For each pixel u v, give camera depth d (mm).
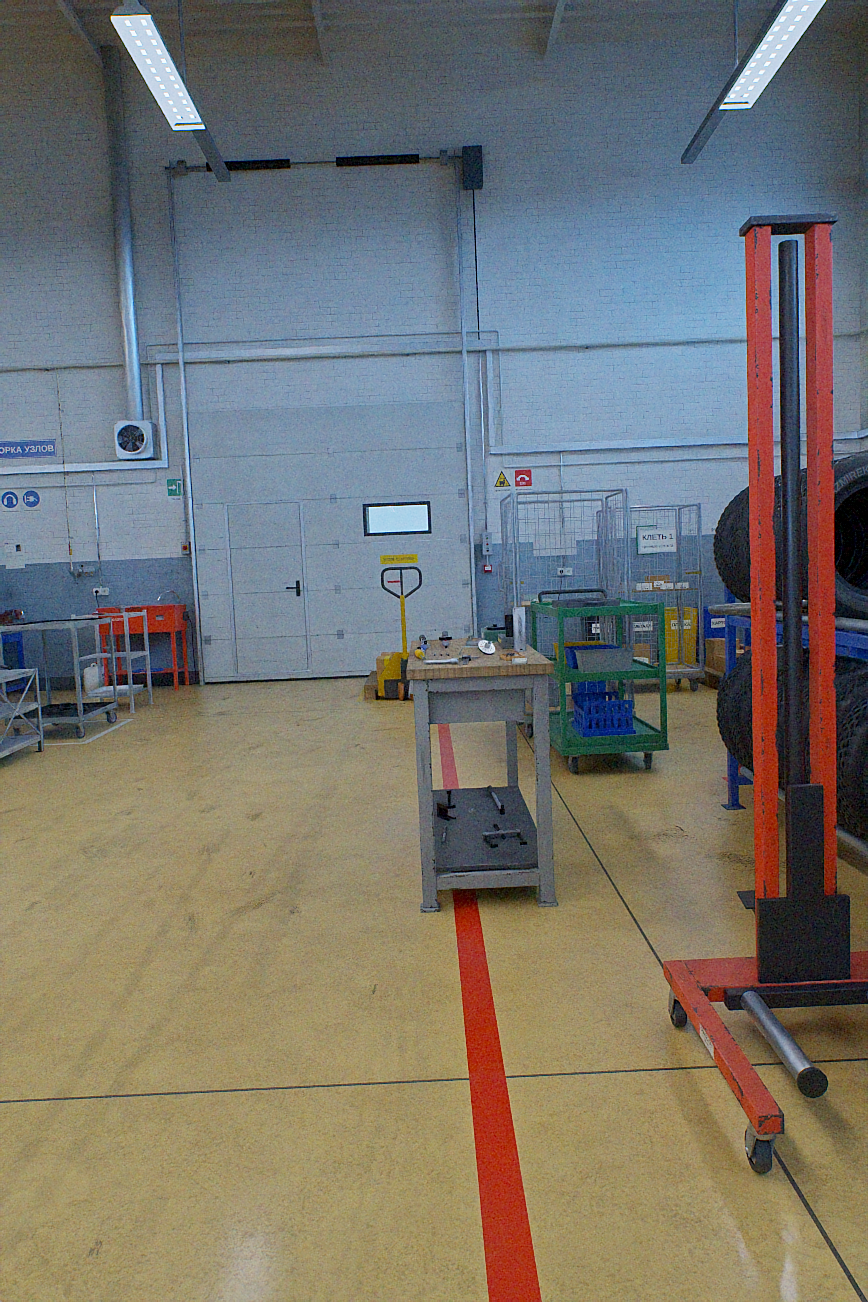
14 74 10021
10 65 10013
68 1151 1943
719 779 4952
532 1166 1829
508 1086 2114
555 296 10295
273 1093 2127
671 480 10481
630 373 10376
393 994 2599
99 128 10080
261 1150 1918
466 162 9971
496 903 3268
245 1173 1846
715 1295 1490
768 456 2154
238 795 5063
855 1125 1915
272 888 3528
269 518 10323
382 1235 1657
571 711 6063
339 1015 2490
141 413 10179
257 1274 1577
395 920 3150
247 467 10272
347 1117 2021
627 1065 2181
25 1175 1870
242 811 4712
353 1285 1543
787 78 10139
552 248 10252
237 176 10141
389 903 3314
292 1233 1672
